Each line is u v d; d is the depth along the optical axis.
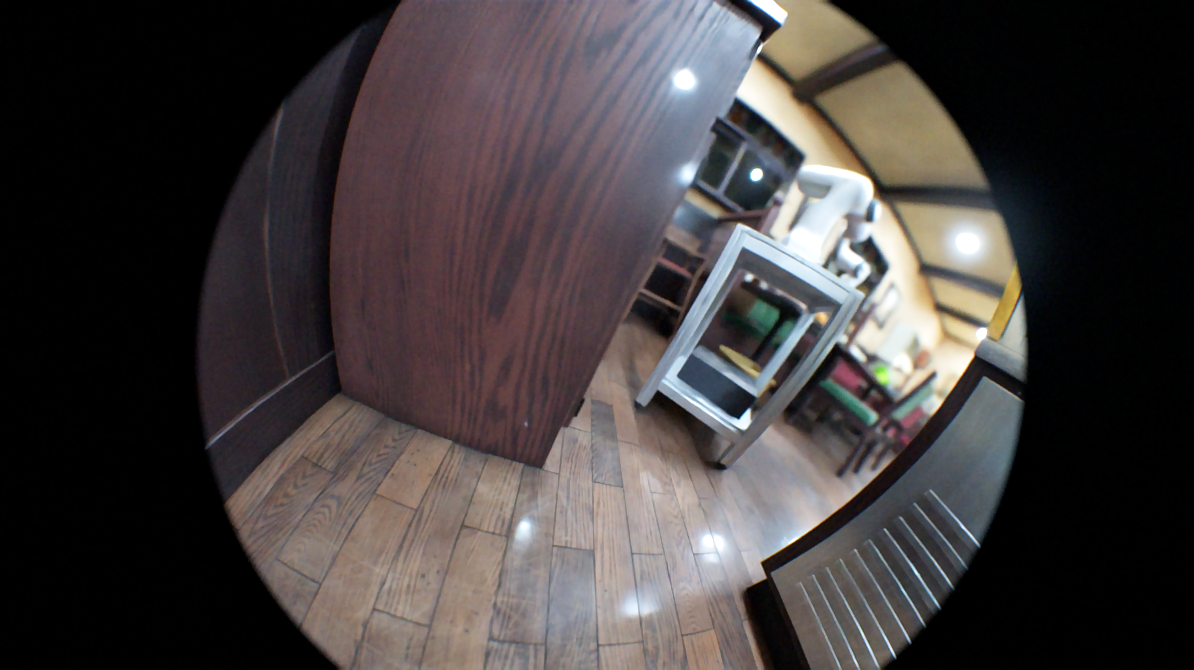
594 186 0.248
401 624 0.153
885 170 1.351
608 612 0.273
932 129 0.654
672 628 0.272
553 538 0.351
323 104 0.118
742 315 1.745
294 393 0.235
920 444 0.203
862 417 1.026
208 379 0.092
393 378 0.343
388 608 0.160
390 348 0.317
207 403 0.091
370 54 0.124
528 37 0.155
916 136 0.812
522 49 0.162
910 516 0.175
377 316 0.291
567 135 0.218
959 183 0.777
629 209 0.263
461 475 0.370
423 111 0.180
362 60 0.122
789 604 0.257
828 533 0.275
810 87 1.060
